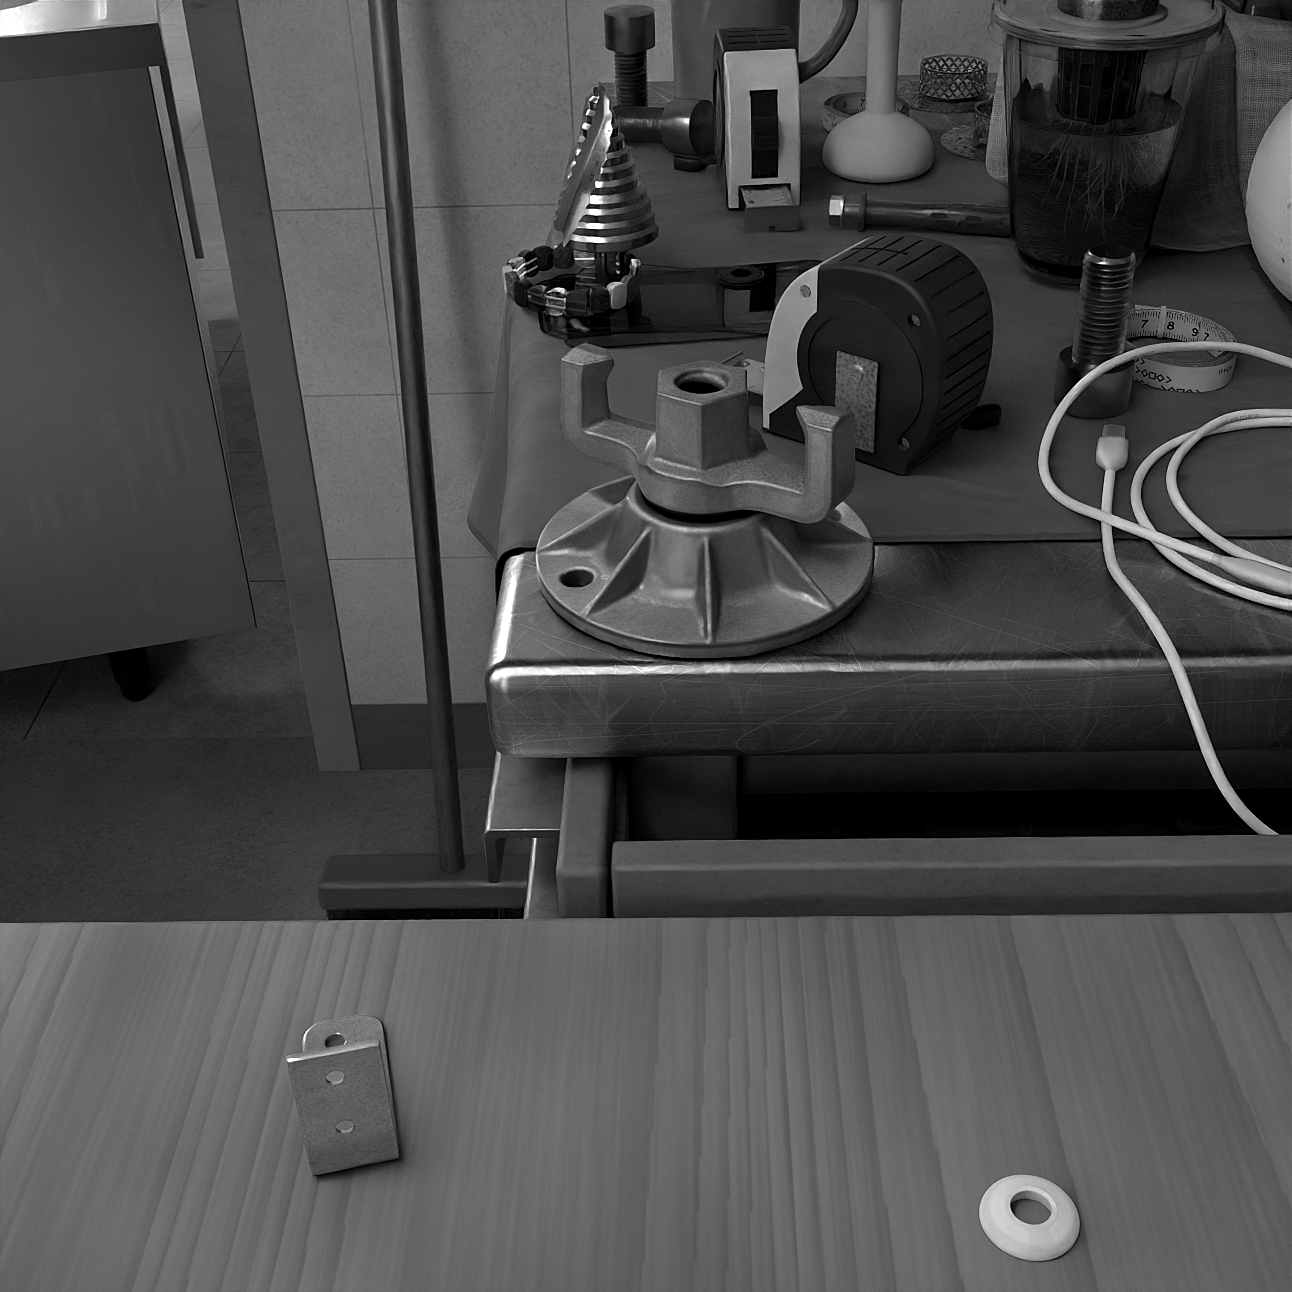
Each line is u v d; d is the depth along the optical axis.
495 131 1.602
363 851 1.921
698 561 0.564
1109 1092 0.461
